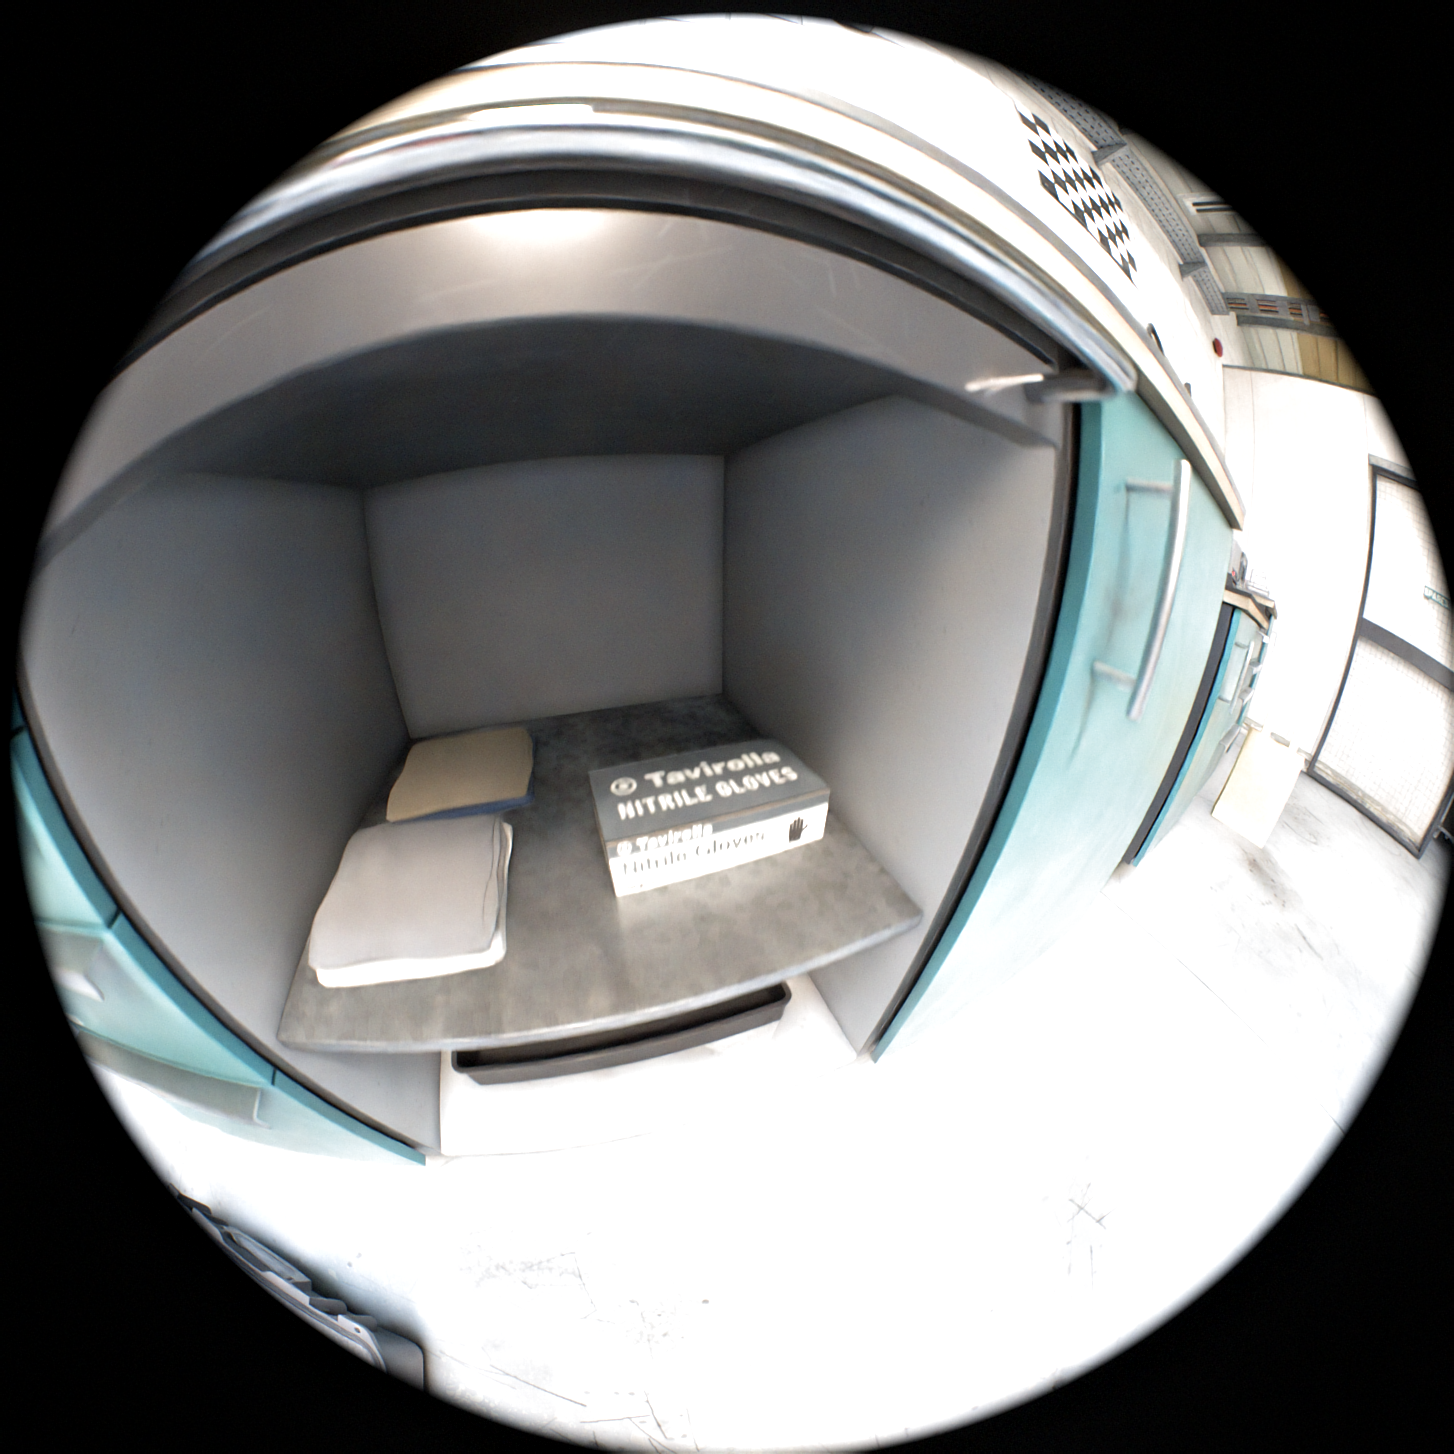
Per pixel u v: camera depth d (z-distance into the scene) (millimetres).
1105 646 224
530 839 425
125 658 82
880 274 82
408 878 315
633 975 292
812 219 82
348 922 256
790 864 409
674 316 77
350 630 429
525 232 50
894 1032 431
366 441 243
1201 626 326
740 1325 188
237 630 207
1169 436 168
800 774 435
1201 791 1175
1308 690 1188
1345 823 736
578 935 322
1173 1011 477
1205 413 1075
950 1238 268
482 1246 234
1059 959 673
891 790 378
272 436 143
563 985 277
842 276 81
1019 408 121
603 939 321
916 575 302
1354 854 554
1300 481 833
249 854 204
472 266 51
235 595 199
